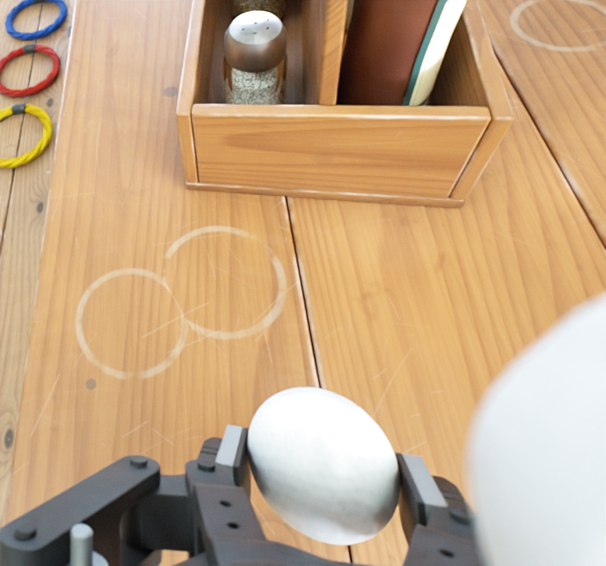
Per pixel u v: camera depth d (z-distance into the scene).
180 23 0.485
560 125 0.330
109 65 0.478
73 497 0.134
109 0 0.536
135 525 0.146
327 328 0.297
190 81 0.326
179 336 0.317
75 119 0.449
